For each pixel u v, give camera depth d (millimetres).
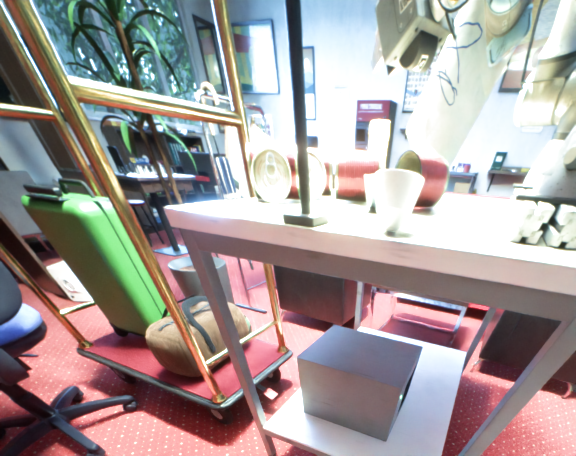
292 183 531
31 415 1055
